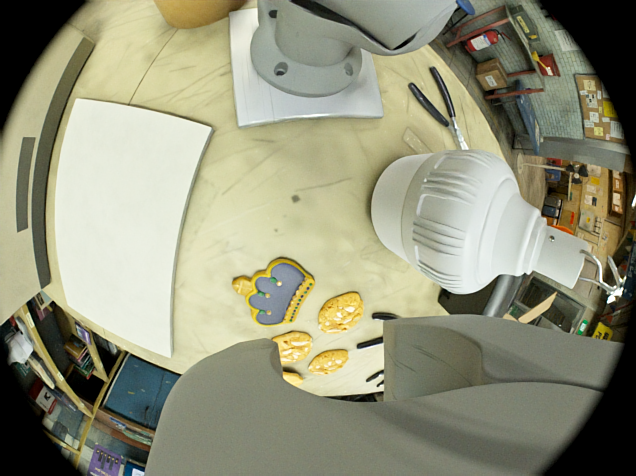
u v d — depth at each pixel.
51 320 0.349
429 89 0.164
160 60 0.091
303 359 0.250
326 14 0.063
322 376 0.279
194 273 0.172
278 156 0.158
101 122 0.085
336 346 0.256
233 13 0.085
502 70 0.764
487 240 0.081
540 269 0.057
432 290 0.273
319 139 0.161
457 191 0.087
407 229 0.127
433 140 0.188
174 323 0.183
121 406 0.585
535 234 0.058
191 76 0.110
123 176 0.113
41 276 0.080
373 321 0.257
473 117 0.191
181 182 0.133
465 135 0.197
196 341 0.199
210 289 0.182
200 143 0.127
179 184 0.133
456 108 0.180
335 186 0.180
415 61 0.147
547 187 2.321
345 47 0.087
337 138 0.165
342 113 0.148
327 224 0.190
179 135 0.119
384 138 0.174
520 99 0.780
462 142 0.192
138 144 0.109
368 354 0.286
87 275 0.122
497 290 0.162
